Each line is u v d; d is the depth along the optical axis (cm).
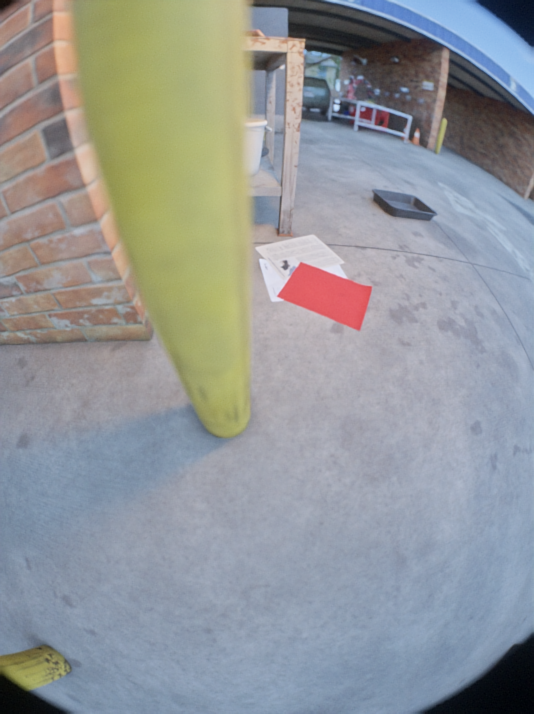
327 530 42.2
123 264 52.4
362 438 53.8
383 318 74.9
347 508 44.7
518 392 55.0
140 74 6.9
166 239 15.5
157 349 69.6
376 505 44.2
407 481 46.4
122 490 47.4
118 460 51.5
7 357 68.5
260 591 34.8
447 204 148.5
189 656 23.1
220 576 37.0
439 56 174.7
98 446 53.2
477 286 86.8
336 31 321.7
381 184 153.7
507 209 201.9
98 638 22.1
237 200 16.0
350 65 553.6
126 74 6.7
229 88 9.4
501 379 59.0
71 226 39.8
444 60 174.6
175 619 29.8
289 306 78.0
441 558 32.7
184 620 29.8
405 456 50.0
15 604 20.0
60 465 49.3
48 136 24.1
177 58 6.6
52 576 30.9
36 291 52.5
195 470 51.0
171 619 29.6
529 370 59.4
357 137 307.9
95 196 37.3
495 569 23.7
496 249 113.2
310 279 85.1
